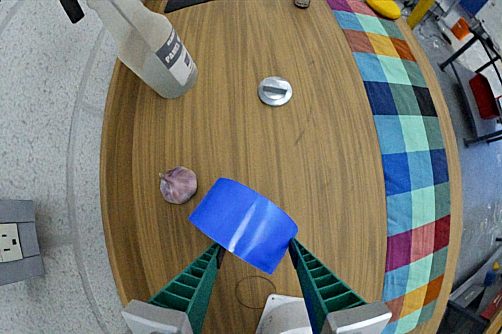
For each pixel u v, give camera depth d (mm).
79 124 197
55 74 131
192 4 326
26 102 90
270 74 292
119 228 236
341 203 264
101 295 182
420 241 242
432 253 235
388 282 240
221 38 308
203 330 255
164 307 63
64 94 158
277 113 284
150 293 269
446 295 215
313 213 266
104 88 248
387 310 50
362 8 297
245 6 315
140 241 279
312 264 112
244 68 296
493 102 718
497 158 971
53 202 142
